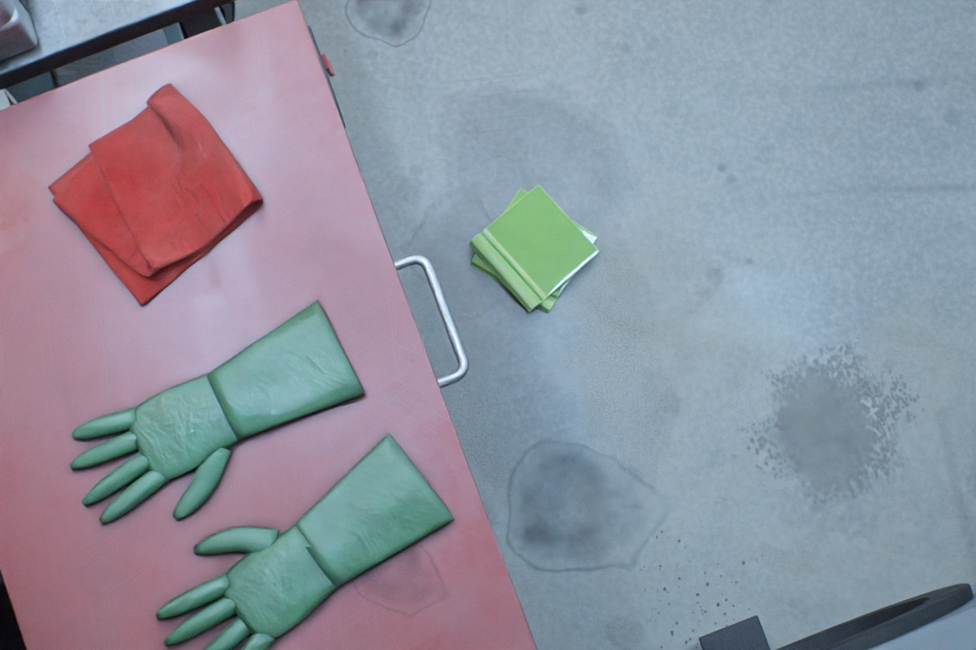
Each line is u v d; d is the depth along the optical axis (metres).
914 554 2.720
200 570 1.829
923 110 2.855
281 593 1.803
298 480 1.846
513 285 2.775
